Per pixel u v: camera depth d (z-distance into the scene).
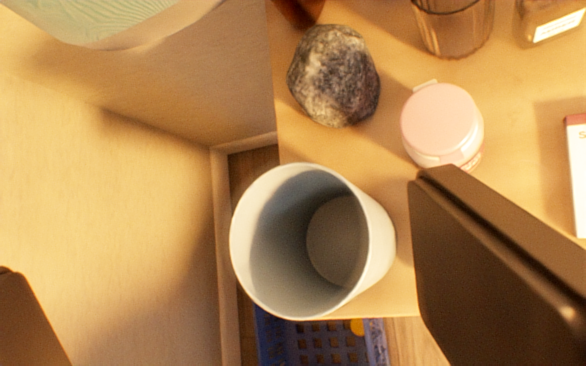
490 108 0.391
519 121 0.380
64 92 0.886
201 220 1.252
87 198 0.903
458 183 0.061
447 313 0.065
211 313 1.226
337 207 0.435
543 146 0.370
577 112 0.363
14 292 0.063
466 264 0.054
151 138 1.114
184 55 0.783
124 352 0.926
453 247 0.057
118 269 0.947
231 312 1.298
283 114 0.479
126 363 0.926
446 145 0.301
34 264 0.775
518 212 0.051
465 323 0.059
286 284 0.363
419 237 0.070
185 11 0.491
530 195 0.369
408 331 1.116
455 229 0.055
